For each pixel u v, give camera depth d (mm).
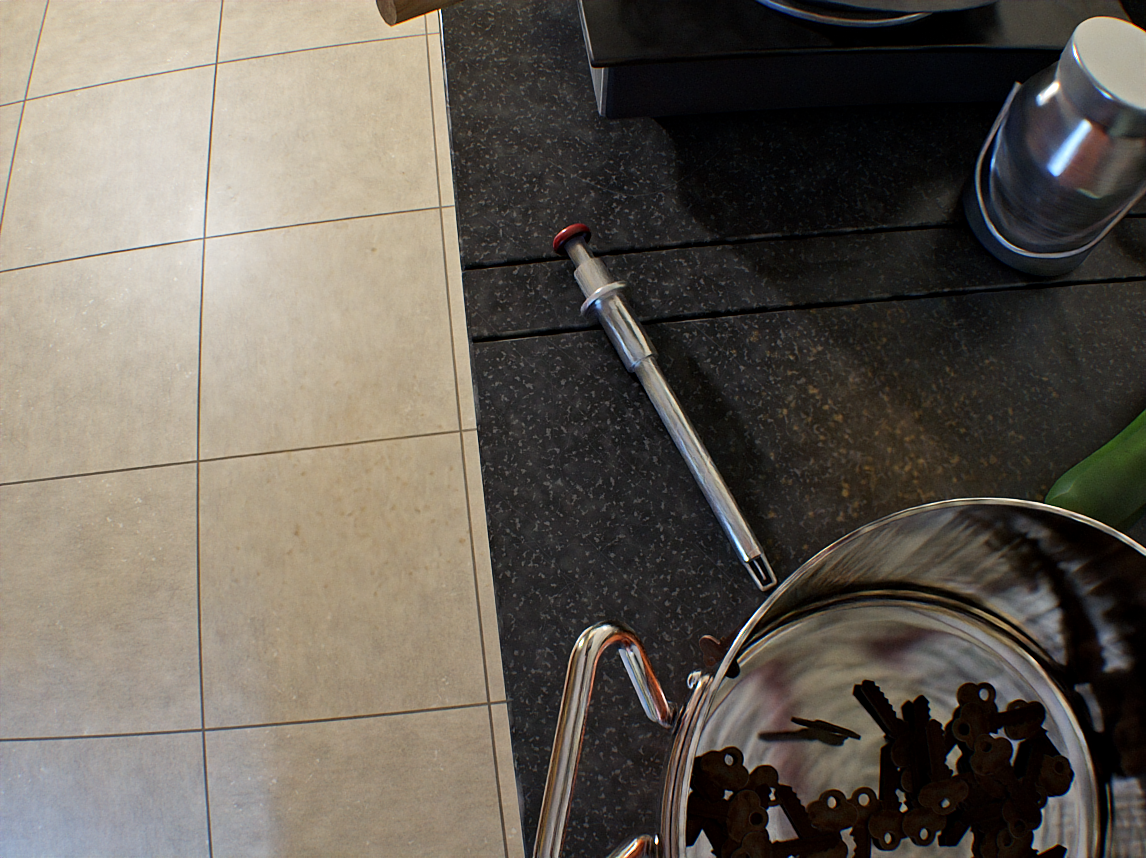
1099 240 525
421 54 1741
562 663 490
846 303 570
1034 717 469
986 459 531
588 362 551
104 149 1668
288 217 1607
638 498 522
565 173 599
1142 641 394
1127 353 557
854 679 484
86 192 1633
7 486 1428
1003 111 530
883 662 487
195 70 1735
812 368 551
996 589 454
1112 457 483
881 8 483
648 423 538
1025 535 390
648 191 595
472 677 1332
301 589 1375
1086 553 381
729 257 578
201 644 1344
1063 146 484
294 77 1723
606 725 478
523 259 578
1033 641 474
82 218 1612
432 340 1521
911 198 596
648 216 588
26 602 1361
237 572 1383
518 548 512
